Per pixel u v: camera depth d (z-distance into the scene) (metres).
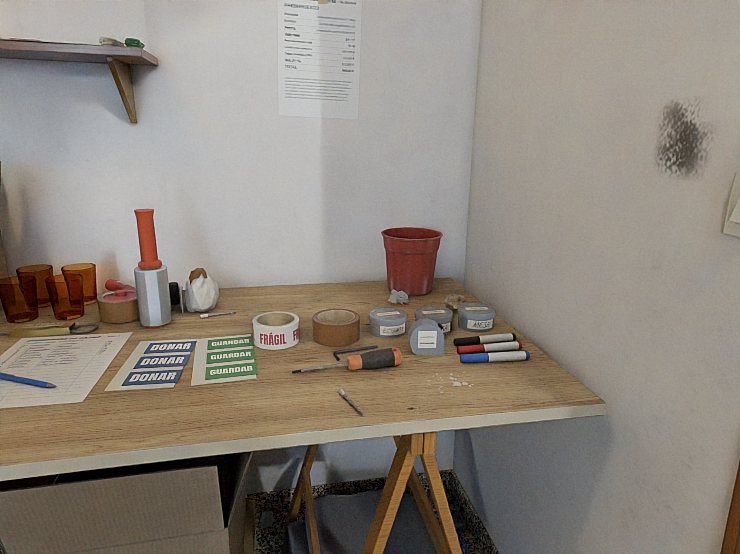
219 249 1.445
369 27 1.366
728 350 0.703
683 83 0.757
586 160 0.982
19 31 1.227
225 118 1.358
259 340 1.062
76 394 0.882
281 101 1.372
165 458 0.749
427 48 1.408
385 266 1.552
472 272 1.543
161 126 1.335
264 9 1.309
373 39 1.376
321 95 1.387
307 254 1.497
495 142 1.355
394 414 0.827
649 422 0.852
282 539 1.592
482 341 1.090
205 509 0.925
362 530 1.484
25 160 1.299
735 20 0.676
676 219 0.777
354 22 1.355
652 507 0.858
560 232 1.076
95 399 0.868
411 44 1.398
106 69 1.279
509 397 0.884
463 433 1.680
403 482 0.898
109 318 1.181
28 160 1.300
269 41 1.330
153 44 1.283
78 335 1.122
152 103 1.317
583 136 0.988
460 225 1.563
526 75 1.187
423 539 1.456
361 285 1.490
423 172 1.498
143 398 0.871
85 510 0.870
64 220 1.351
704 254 0.732
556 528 1.151
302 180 1.438
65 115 1.289
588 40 0.964
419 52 1.407
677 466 0.800
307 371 0.957
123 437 0.764
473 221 1.519
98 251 1.387
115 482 0.850
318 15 1.334
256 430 0.782
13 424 0.798
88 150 1.318
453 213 1.549
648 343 0.845
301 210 1.460
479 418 0.834
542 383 0.934
